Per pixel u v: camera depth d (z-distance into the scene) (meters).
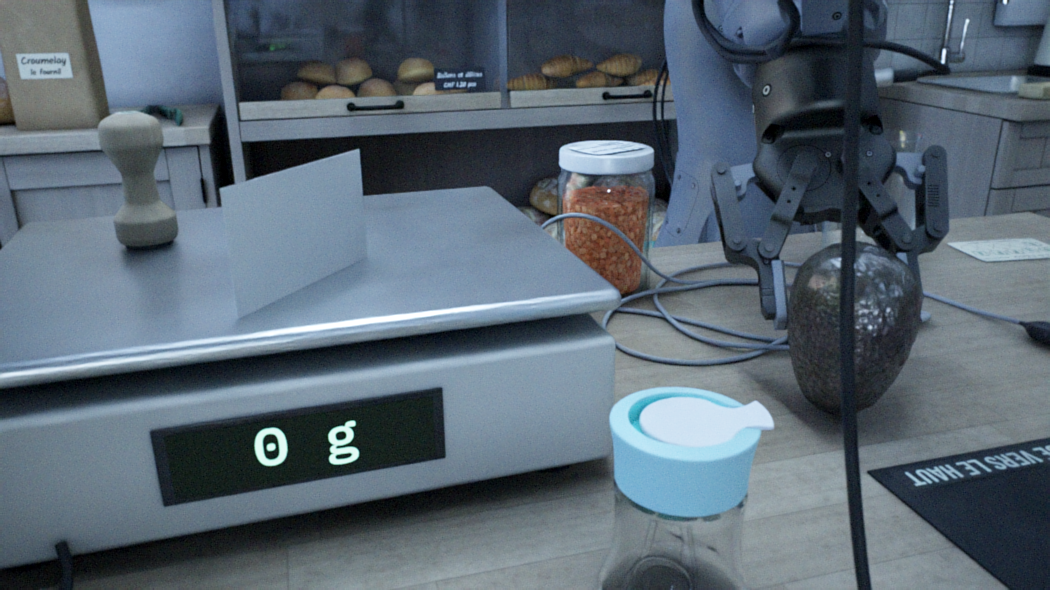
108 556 0.360
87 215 1.637
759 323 0.604
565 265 0.420
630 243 0.622
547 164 2.229
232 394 0.339
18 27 1.529
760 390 0.504
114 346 0.328
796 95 0.492
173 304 0.372
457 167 2.163
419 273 0.410
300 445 0.352
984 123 1.951
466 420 0.376
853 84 0.237
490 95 1.772
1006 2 2.184
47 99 1.579
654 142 2.294
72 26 1.547
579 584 0.341
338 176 0.403
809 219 0.502
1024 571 0.345
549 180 2.149
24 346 0.329
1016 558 0.352
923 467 0.419
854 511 0.254
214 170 1.708
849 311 0.250
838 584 0.340
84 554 0.362
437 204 0.540
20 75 1.556
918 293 0.428
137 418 0.329
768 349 0.550
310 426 0.351
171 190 1.665
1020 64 2.575
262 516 0.360
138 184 0.442
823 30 0.490
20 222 1.608
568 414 0.392
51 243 0.463
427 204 0.541
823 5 0.477
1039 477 0.410
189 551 0.363
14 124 1.669
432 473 0.379
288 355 0.370
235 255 0.348
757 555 0.358
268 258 0.366
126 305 0.371
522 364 0.375
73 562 0.357
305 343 0.345
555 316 0.379
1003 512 0.383
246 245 0.353
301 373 0.352
